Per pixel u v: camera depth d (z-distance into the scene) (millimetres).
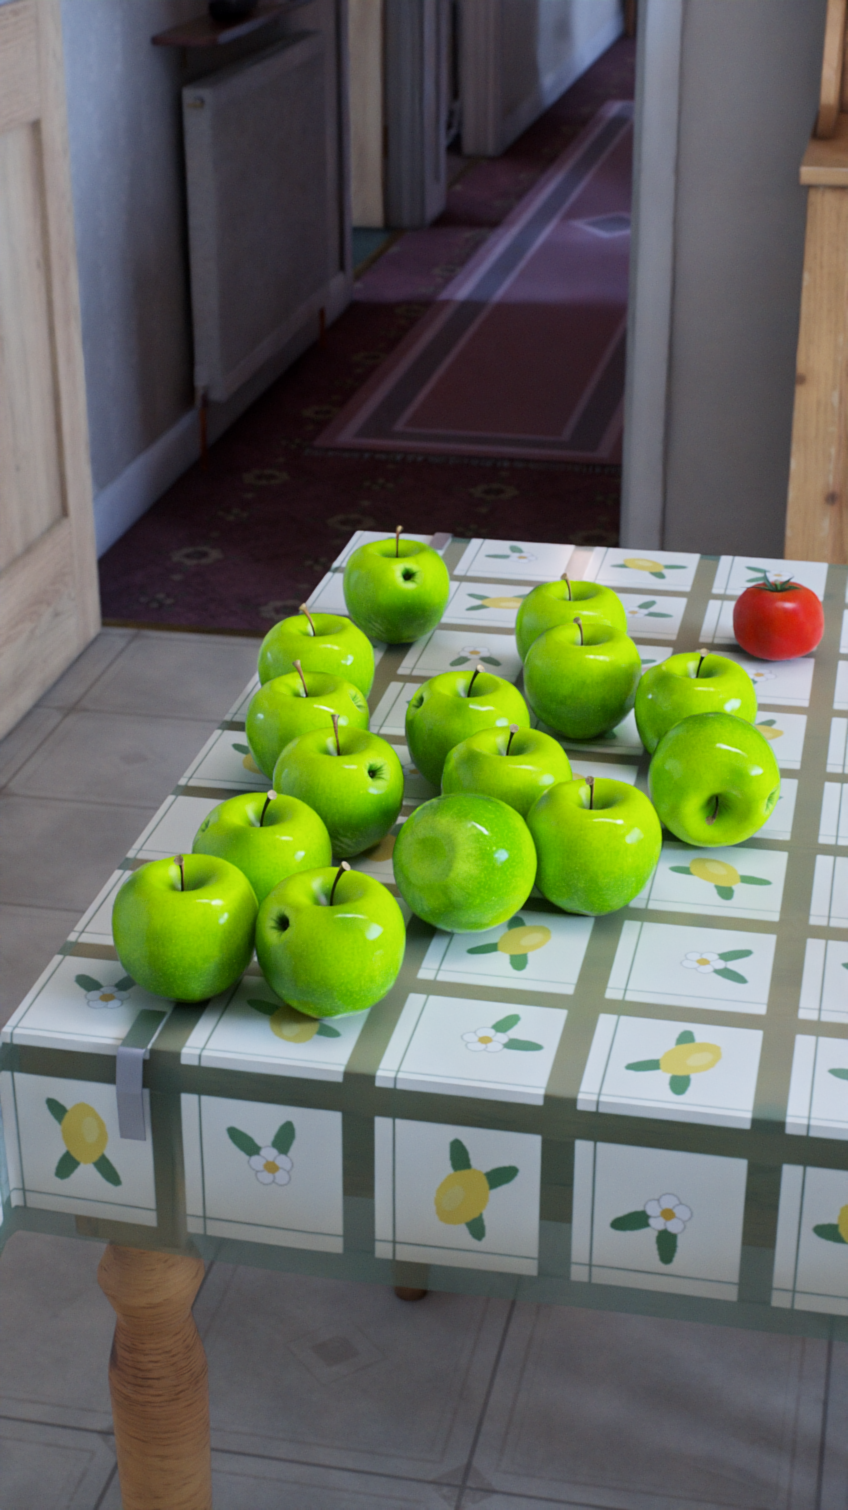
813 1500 1900
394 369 5139
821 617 1623
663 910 1303
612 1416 1997
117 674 3540
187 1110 1173
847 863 1350
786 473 3337
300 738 1353
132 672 3547
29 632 3370
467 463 4517
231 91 4321
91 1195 1211
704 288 3248
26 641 3361
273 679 1436
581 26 9350
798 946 1264
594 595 1569
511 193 7034
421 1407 2009
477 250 6270
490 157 7603
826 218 2732
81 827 3057
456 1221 1165
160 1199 1237
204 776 1465
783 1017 1196
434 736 1402
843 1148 1109
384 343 5374
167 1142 1219
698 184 3187
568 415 4799
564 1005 1208
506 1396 2022
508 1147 1140
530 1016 1195
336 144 5505
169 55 4212
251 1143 1172
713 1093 1127
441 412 4824
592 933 1279
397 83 6390
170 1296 1276
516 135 7928
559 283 5901
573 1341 2090
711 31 3096
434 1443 1967
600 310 5635
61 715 3397
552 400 4904
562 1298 2147
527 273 6007
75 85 3752
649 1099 1124
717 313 3259
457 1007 1203
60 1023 1190
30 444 3345
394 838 1383
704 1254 1142
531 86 8249
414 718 1413
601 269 6047
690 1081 1137
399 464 4513
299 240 4922
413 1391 2029
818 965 1241
